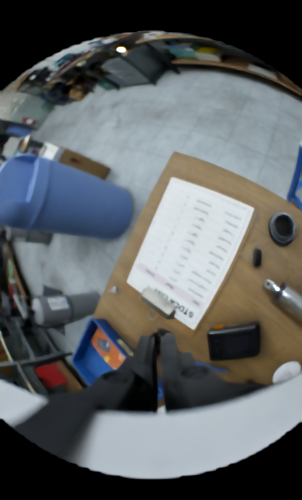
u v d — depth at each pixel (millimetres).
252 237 340
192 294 400
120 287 511
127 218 1421
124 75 1307
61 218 991
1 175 646
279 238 293
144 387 53
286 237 277
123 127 1578
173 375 57
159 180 460
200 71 1108
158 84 1383
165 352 71
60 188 896
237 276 354
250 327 300
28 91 2099
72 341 1852
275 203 312
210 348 337
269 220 320
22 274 2761
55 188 869
